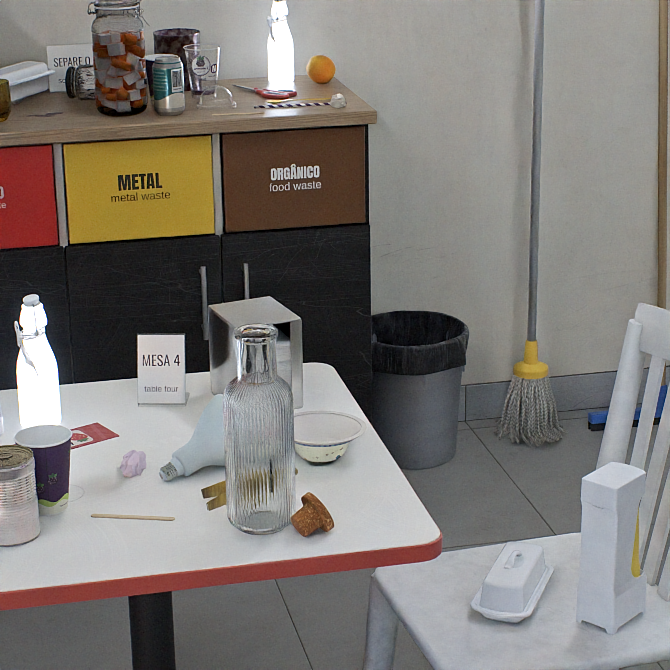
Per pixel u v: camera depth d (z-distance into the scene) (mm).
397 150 4240
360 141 3725
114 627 3474
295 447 2378
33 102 3833
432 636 2551
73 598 2066
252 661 3336
